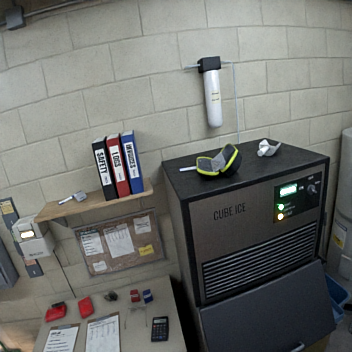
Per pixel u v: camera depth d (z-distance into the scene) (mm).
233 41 1190
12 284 1202
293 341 887
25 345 1487
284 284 962
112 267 1424
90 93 1108
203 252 849
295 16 1218
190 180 904
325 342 982
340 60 1380
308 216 935
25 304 1377
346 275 1500
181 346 1023
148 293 1305
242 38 1195
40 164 1148
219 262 874
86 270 1403
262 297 939
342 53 1367
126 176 1065
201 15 1112
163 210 1400
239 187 795
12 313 1375
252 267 937
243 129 1363
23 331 1442
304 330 904
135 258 1442
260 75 1285
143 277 1519
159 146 1276
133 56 1103
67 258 1348
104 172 1029
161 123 1240
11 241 1228
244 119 1345
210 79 1134
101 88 1114
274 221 885
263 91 1319
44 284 1365
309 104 1422
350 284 1500
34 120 1076
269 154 1011
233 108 1309
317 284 971
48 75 1031
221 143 1357
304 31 1260
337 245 1577
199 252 845
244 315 911
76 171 1208
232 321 900
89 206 1060
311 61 1332
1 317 1365
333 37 1315
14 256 1260
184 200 760
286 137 1453
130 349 1042
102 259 1390
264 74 1288
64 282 1394
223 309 913
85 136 1166
